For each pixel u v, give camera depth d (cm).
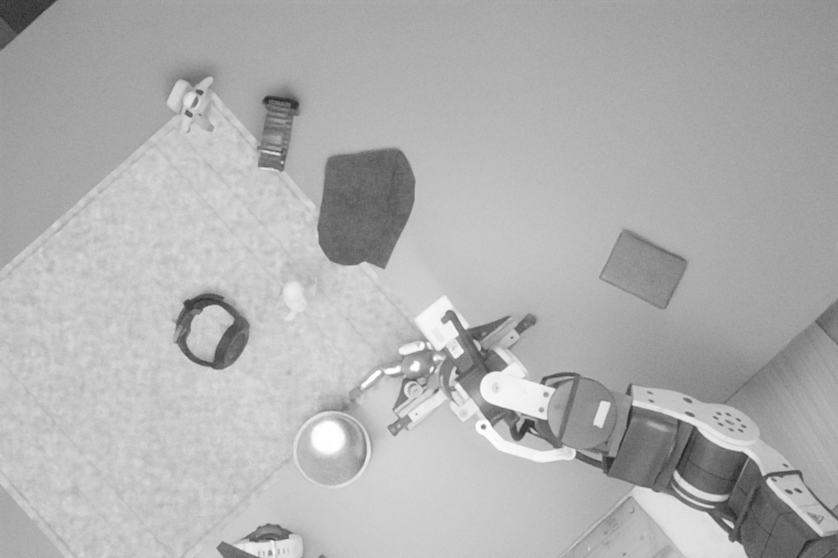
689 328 174.2
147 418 173.2
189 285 174.0
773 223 174.8
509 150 175.3
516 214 174.9
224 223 174.4
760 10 176.2
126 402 173.2
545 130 175.4
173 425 173.1
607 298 174.3
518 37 176.0
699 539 198.7
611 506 173.0
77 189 175.0
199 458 172.9
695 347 174.0
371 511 173.0
